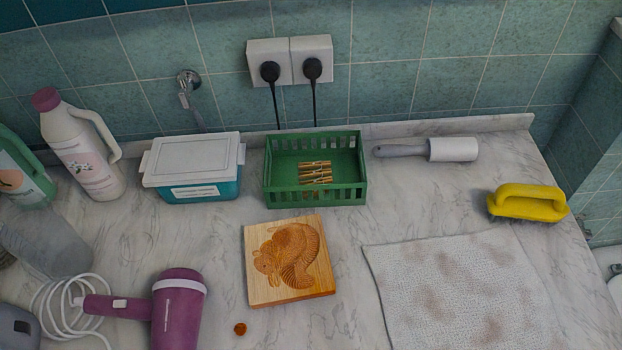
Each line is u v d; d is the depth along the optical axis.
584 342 0.572
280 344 0.599
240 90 0.812
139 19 0.666
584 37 0.748
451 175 0.795
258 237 0.697
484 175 0.791
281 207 0.754
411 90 0.842
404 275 0.659
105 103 0.811
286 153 0.831
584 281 0.636
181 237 0.727
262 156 0.848
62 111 0.619
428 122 0.833
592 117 0.824
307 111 0.871
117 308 0.593
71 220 0.759
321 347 0.594
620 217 1.038
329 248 0.700
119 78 0.763
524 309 0.610
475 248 0.684
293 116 0.881
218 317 0.629
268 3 0.664
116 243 0.723
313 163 0.810
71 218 0.762
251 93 0.820
